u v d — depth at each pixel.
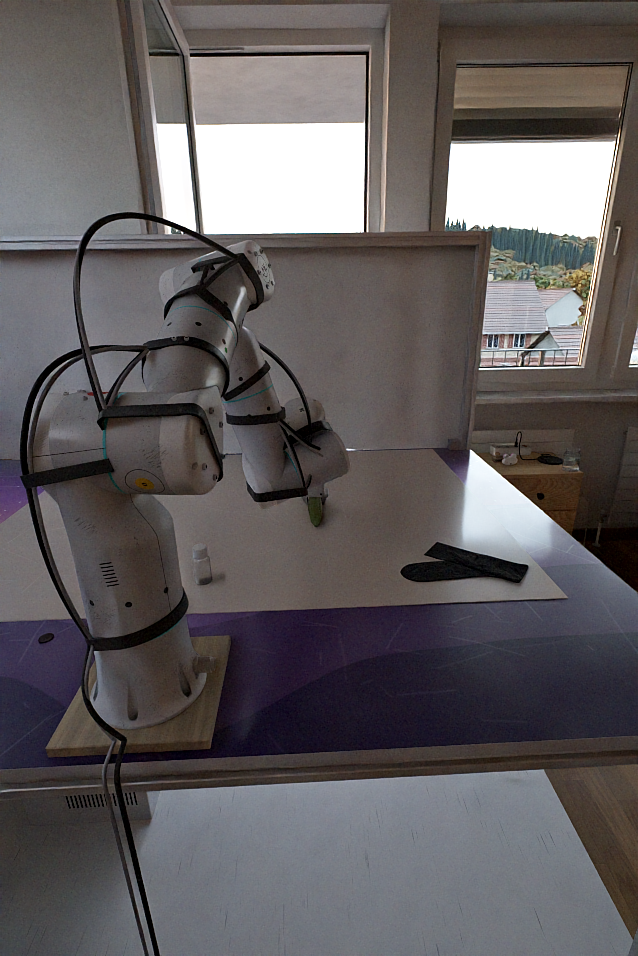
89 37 1.940
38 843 1.138
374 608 0.888
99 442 0.507
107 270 1.576
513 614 0.865
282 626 0.843
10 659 0.775
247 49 2.130
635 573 2.634
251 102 3.355
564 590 0.933
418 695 0.691
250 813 1.197
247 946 0.950
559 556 1.056
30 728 0.648
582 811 1.421
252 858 1.100
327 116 3.633
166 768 0.604
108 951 0.946
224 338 0.650
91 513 0.541
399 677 0.725
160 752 0.610
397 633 0.821
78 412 0.518
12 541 1.159
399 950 0.940
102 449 0.508
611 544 2.946
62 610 0.894
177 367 0.571
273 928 0.976
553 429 2.651
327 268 1.610
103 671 0.624
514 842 1.124
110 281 1.588
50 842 1.139
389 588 0.946
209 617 0.870
